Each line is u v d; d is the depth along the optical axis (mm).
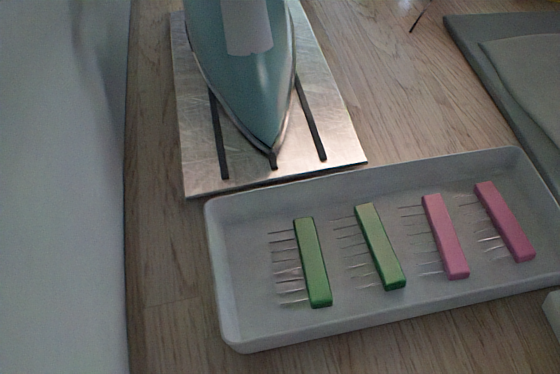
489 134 458
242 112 419
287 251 393
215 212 400
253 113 406
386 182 417
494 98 479
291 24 516
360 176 407
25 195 235
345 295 372
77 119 336
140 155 457
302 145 432
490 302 370
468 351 351
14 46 238
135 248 403
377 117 472
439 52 527
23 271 220
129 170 448
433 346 354
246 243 398
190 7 465
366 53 527
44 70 281
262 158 426
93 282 316
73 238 294
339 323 337
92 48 400
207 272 389
